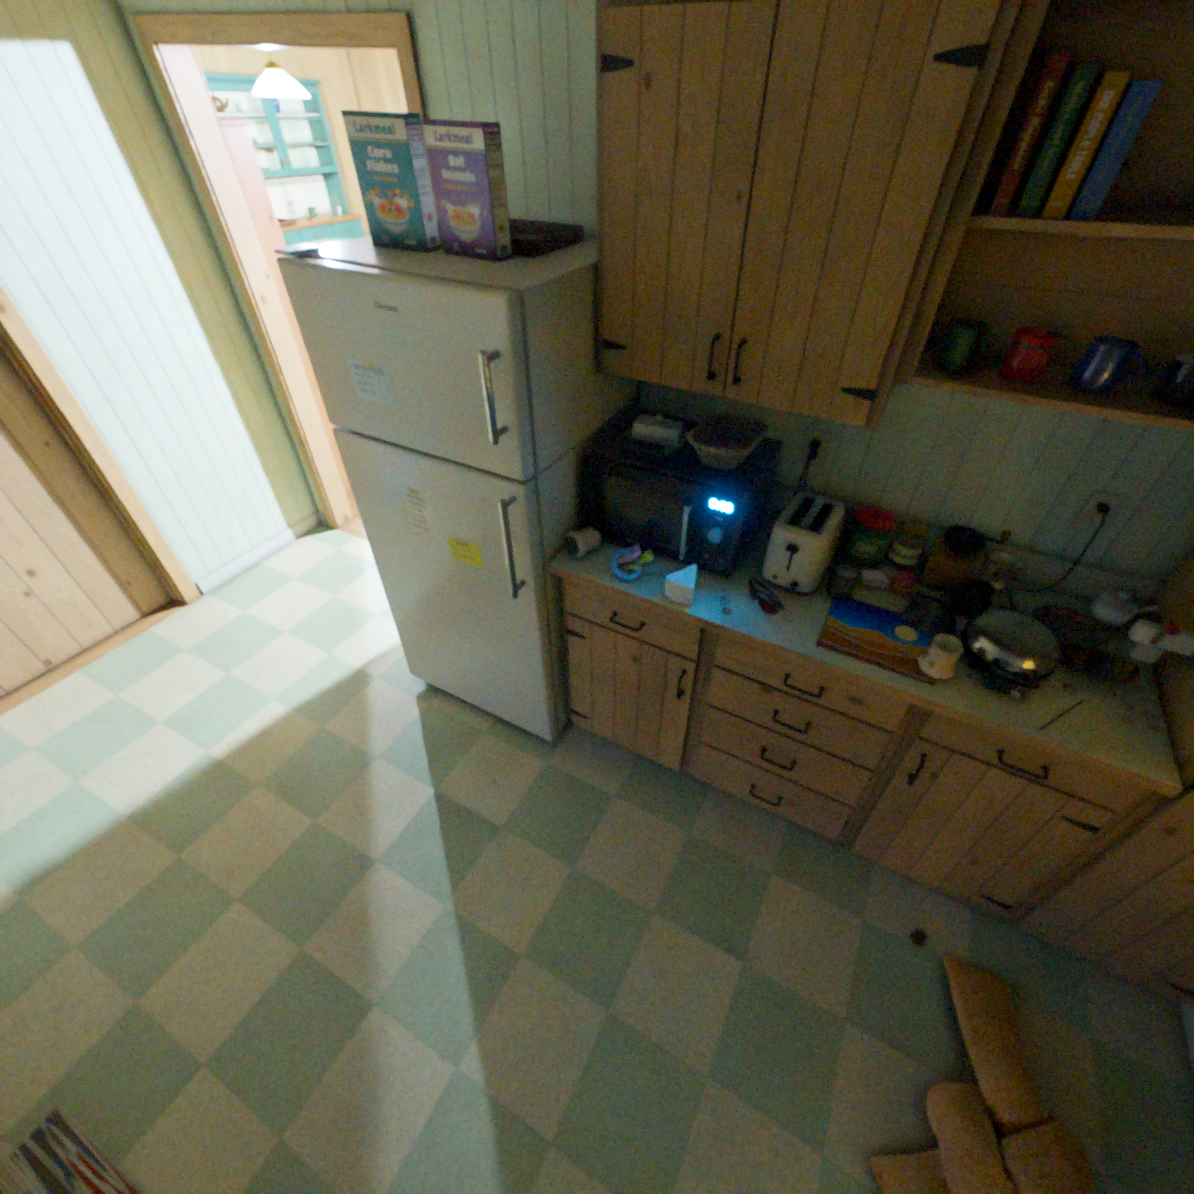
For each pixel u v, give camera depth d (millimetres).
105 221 2252
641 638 1813
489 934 1824
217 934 1819
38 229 2107
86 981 1731
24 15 1937
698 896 1919
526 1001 1692
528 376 1422
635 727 2114
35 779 2221
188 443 2737
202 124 2305
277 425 3095
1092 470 1515
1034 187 1117
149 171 2321
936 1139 1491
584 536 1767
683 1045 1619
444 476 1690
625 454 1704
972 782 1516
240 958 1770
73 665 2645
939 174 1073
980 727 1375
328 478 3317
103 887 1926
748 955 1788
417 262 1468
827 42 1046
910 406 1629
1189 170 1156
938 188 1085
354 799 2166
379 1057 1594
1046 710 1374
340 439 1825
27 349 2162
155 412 2581
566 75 1564
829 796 1833
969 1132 1357
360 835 2061
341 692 2549
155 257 2415
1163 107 1128
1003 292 1383
